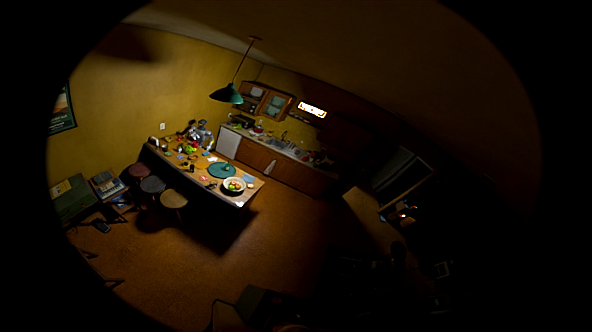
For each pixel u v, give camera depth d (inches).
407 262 83.53
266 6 10.14
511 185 18.68
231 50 59.41
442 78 12.34
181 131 75.81
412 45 9.42
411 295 35.68
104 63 14.93
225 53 58.30
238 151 119.13
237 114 120.73
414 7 3.49
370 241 98.48
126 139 43.03
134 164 51.04
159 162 68.45
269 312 20.81
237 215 66.51
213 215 67.10
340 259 75.56
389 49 13.25
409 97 31.06
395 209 129.90
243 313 21.52
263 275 52.86
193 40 36.95
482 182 64.17
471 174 80.44
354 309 40.48
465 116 17.39
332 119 93.22
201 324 17.20
